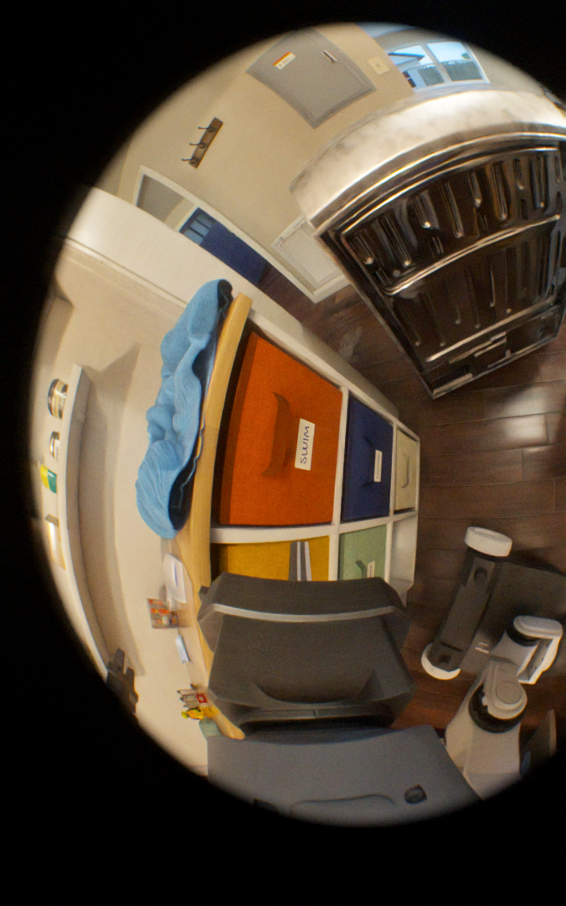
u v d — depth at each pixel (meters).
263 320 0.322
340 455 0.483
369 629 0.074
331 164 0.234
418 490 0.955
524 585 0.484
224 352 0.249
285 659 0.052
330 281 1.644
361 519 0.573
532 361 0.764
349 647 0.064
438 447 0.968
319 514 0.416
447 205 0.296
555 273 0.390
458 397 0.960
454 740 0.124
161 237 0.192
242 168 0.650
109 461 0.253
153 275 0.201
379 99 0.368
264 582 0.086
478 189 0.248
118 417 0.290
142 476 0.153
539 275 0.417
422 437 1.026
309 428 0.411
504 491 0.749
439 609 0.766
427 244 0.373
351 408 0.541
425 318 0.567
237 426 0.279
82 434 0.164
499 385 0.850
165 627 0.239
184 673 0.249
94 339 0.186
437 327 0.614
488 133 0.129
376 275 0.444
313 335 0.609
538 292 0.474
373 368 1.295
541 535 0.601
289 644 0.059
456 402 0.961
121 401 0.299
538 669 0.239
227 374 0.254
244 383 0.292
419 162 0.215
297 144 0.604
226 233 2.642
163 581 0.336
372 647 0.065
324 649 0.061
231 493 0.262
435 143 0.178
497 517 0.740
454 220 0.325
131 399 0.331
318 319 1.779
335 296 1.723
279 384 0.354
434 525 0.893
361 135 0.194
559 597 0.378
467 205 0.284
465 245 0.379
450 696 0.553
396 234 0.355
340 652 0.061
